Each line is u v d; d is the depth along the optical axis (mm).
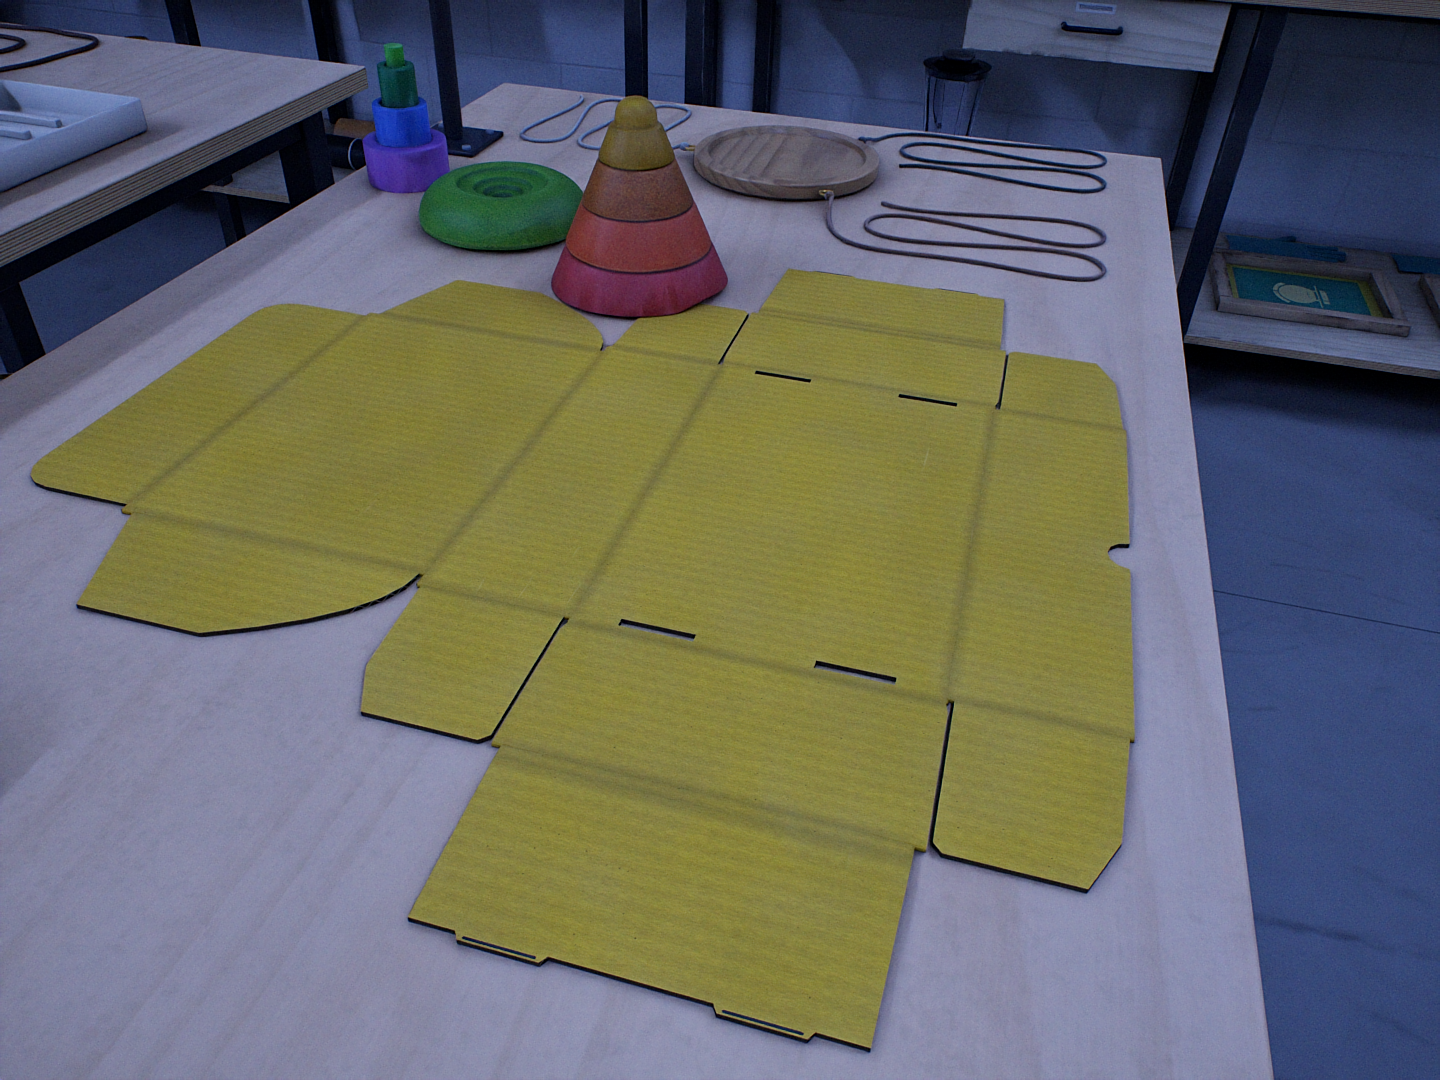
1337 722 1681
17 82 1060
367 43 3151
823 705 469
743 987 365
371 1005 359
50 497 576
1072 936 388
